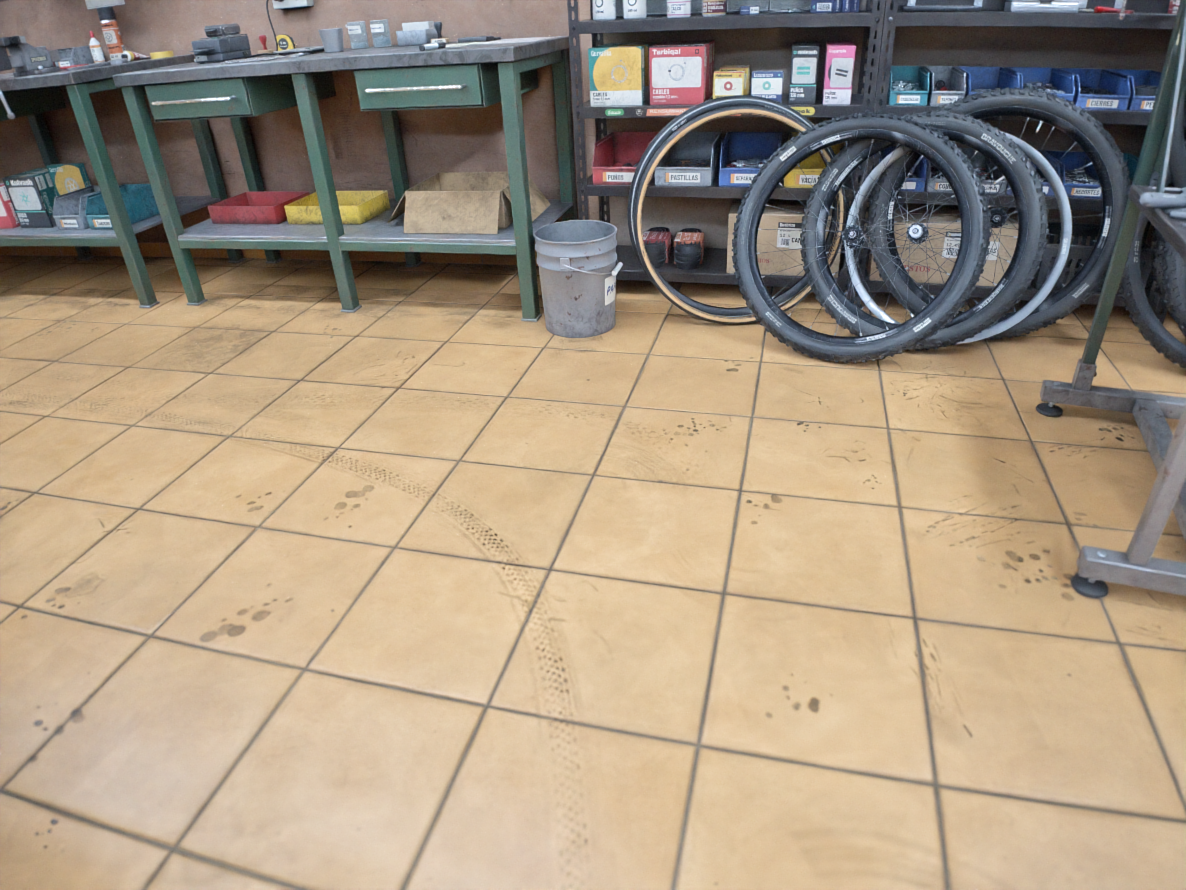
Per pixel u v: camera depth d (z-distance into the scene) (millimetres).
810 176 2369
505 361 2305
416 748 1123
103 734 1160
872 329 2249
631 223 2381
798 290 2448
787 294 2456
